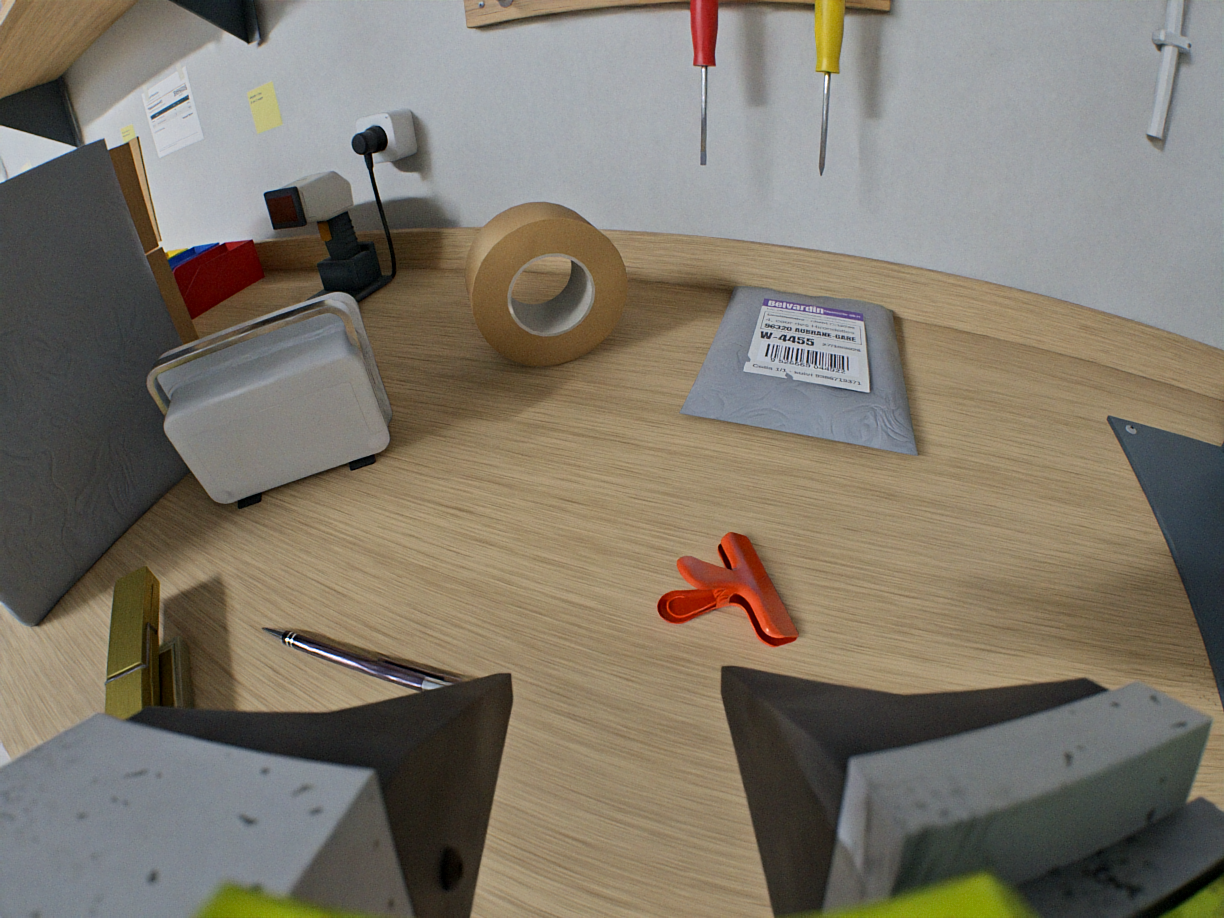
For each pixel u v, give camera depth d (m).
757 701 0.072
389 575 0.315
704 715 0.239
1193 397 0.409
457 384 0.481
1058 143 0.375
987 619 0.258
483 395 0.463
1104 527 0.294
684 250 0.594
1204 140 0.287
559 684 0.257
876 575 0.292
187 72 0.662
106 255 0.292
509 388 0.468
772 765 0.062
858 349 0.437
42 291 0.251
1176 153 0.313
